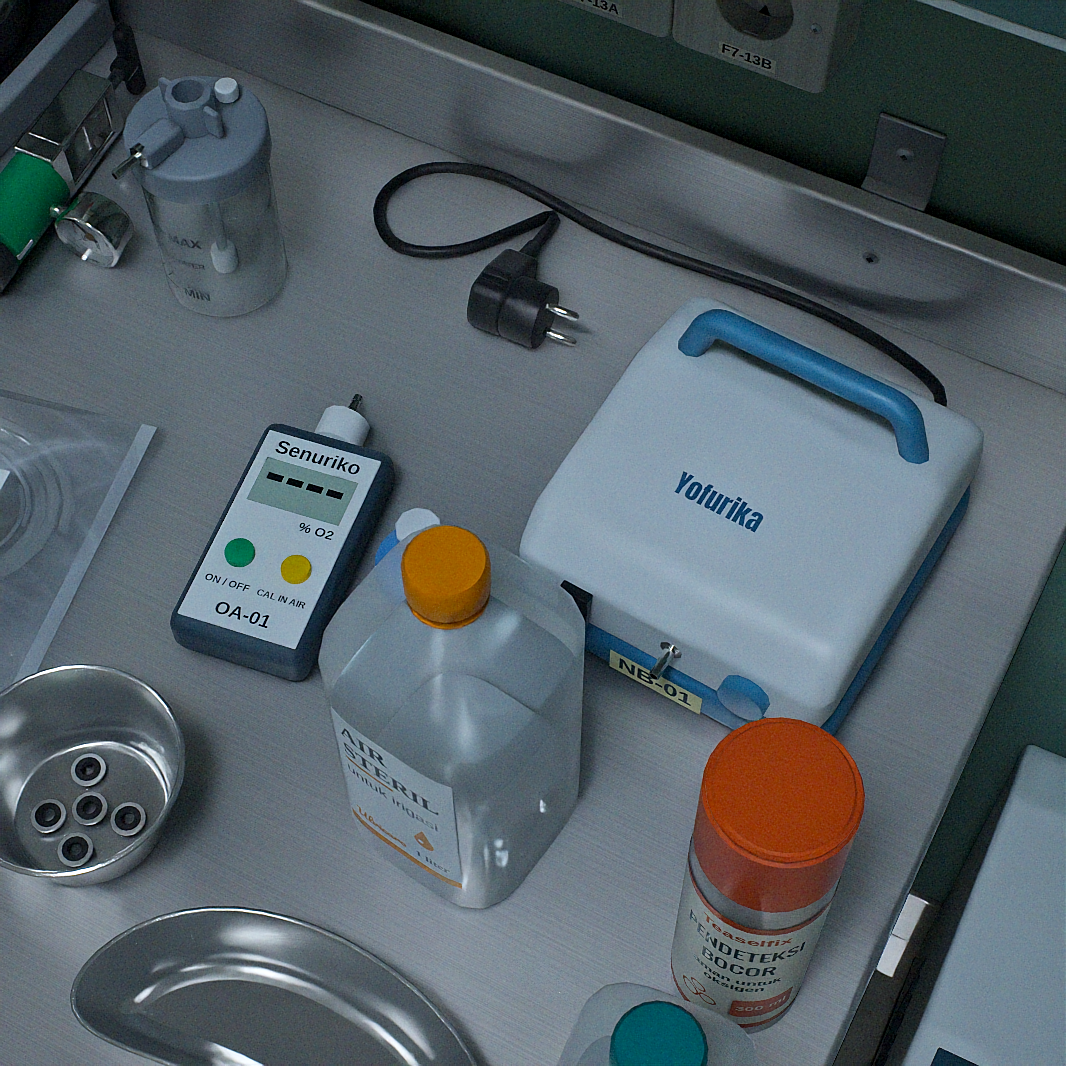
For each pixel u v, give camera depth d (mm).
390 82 1066
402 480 972
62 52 1104
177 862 861
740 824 650
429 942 840
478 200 1073
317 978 825
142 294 1038
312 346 1018
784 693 828
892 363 1010
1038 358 984
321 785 881
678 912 771
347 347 1018
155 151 920
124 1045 782
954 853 1546
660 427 871
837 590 828
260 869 859
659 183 1021
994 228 965
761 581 832
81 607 933
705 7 887
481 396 1000
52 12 1108
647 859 860
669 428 871
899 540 839
